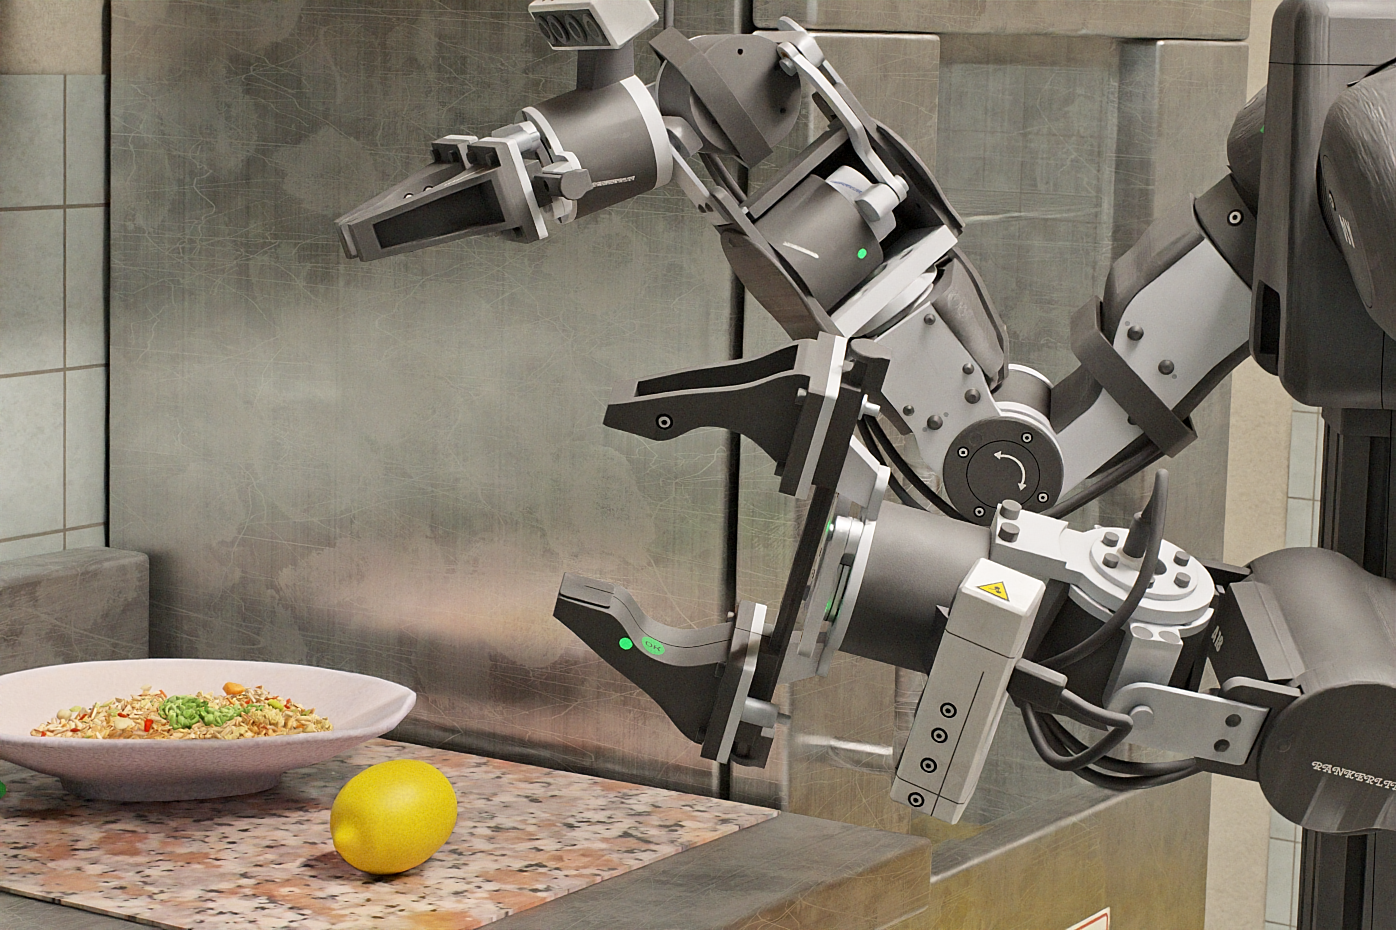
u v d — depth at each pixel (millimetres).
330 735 1678
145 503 1996
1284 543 3698
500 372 1839
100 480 2013
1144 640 1104
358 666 1917
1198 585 1132
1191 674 1153
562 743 1842
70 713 1780
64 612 1918
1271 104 1361
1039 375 1579
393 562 1895
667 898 1566
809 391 1089
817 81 1477
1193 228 1479
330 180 1891
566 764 1842
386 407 1886
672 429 1116
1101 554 1129
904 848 1676
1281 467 3691
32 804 1702
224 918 1500
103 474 2015
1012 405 1523
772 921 1562
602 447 1806
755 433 1110
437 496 1872
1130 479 2126
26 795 1721
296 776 1780
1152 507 1118
